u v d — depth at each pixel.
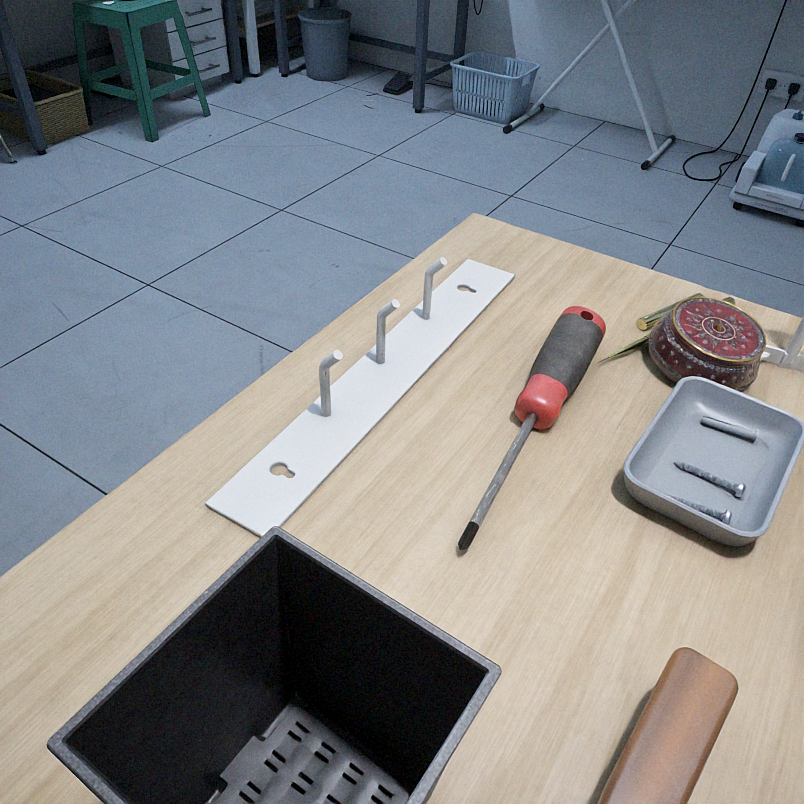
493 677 0.200
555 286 0.532
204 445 0.393
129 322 1.900
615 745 0.278
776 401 0.440
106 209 2.379
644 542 0.353
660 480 0.380
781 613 0.326
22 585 0.322
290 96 3.280
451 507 0.366
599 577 0.337
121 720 0.200
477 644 0.308
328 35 3.304
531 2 3.077
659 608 0.325
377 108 3.202
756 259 2.283
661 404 0.434
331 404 0.418
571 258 0.564
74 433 1.578
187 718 0.227
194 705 0.228
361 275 2.122
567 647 0.309
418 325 0.482
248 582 0.231
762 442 0.406
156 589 0.323
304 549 0.231
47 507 1.418
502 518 0.362
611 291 0.529
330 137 2.925
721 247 2.335
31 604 0.315
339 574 0.224
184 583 0.326
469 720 0.190
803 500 0.378
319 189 2.553
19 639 0.302
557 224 2.416
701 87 2.891
